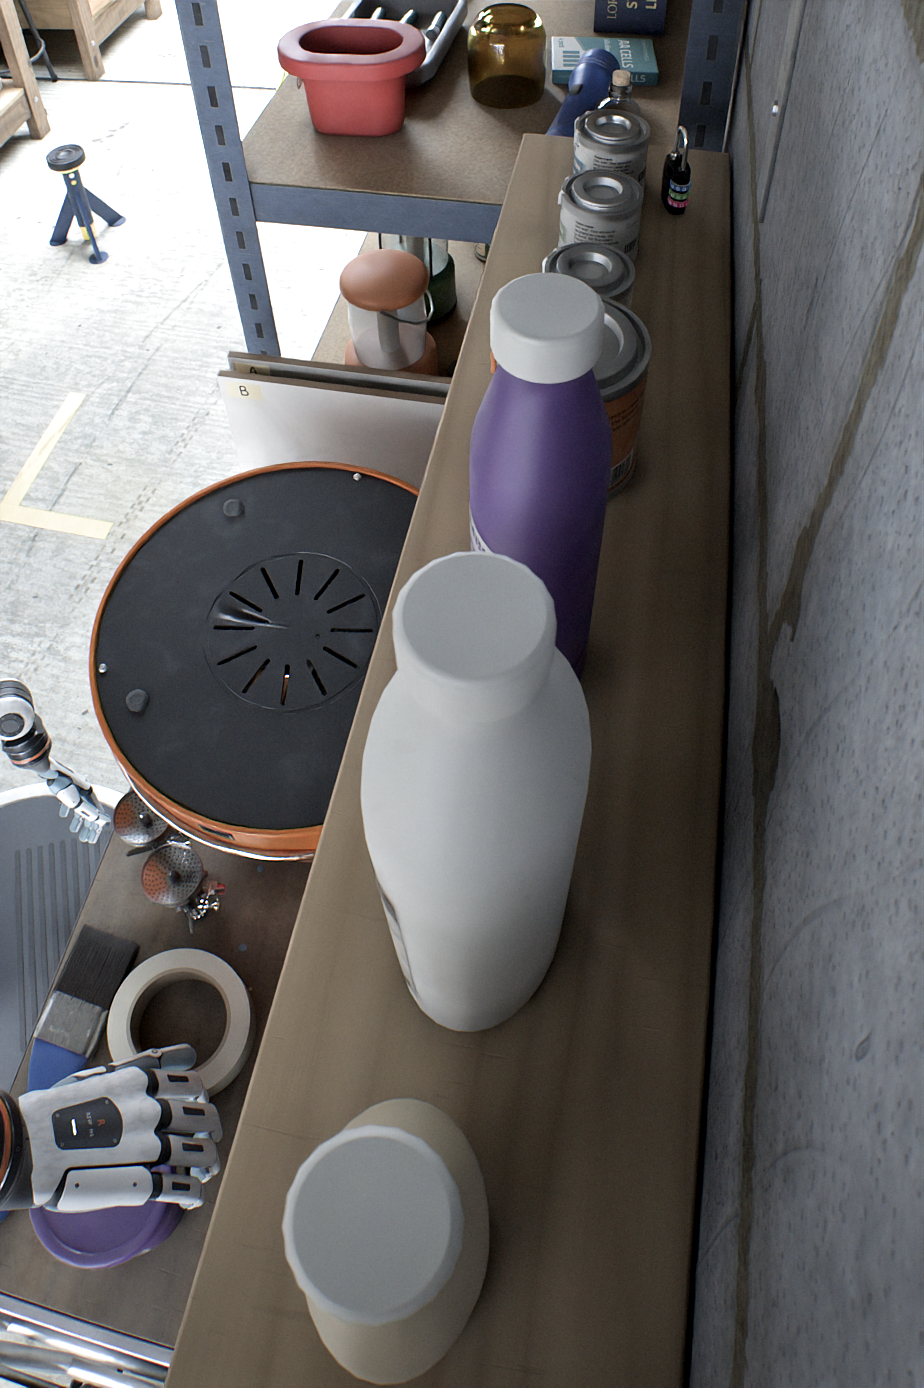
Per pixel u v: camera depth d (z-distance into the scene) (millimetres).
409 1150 177
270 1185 296
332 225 917
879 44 281
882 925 180
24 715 1239
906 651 196
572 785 240
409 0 1133
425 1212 169
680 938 354
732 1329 224
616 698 427
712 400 555
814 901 233
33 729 1269
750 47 681
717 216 681
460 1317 192
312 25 930
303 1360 261
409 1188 172
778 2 539
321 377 933
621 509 502
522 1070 322
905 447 217
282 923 778
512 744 221
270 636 699
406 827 228
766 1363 191
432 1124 218
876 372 251
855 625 239
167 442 2385
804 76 422
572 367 301
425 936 249
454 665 201
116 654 689
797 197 412
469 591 214
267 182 900
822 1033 204
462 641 205
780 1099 226
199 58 816
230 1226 286
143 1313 580
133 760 638
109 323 2702
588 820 389
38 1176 472
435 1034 331
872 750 208
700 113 769
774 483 389
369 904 365
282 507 771
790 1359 177
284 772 633
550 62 1059
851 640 240
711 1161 290
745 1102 262
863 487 250
